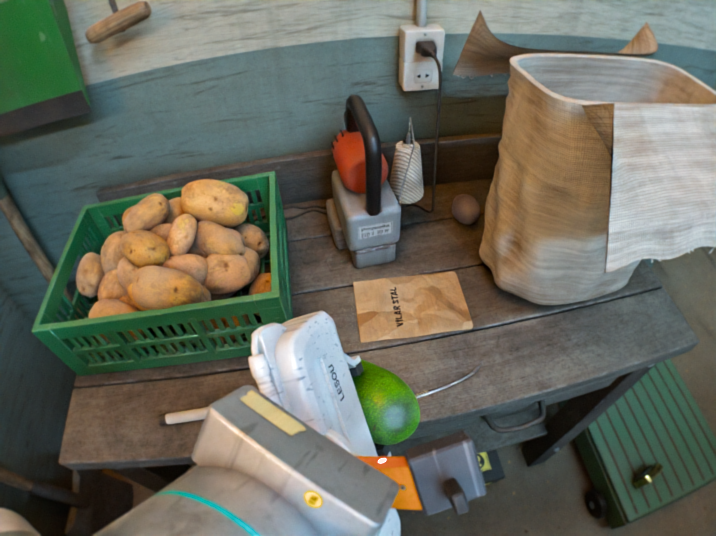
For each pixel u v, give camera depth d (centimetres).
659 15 71.4
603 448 113.1
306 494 15.8
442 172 92.3
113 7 50.6
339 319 69.9
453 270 76.8
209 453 17.5
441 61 71.1
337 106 78.7
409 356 64.6
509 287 68.3
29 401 96.9
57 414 108.8
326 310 71.2
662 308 68.5
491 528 113.3
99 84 64.3
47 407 104.6
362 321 68.9
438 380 61.5
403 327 68.2
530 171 52.5
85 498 94.0
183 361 62.5
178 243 61.1
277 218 67.8
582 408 91.2
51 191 77.4
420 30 66.2
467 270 76.6
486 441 110.2
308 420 24.3
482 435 111.6
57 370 114.1
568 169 47.9
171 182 80.4
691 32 74.8
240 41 65.3
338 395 28.0
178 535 12.3
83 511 91.9
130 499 117.1
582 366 61.6
